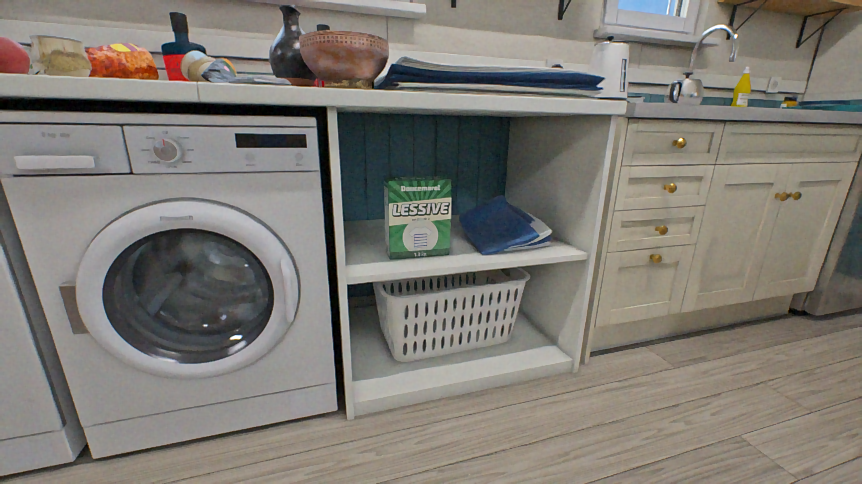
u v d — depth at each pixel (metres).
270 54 0.903
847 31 1.936
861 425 1.112
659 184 1.238
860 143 1.476
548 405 1.167
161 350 0.883
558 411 1.144
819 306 1.664
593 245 1.180
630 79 1.737
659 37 1.650
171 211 0.790
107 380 0.890
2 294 0.783
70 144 0.738
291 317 0.888
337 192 0.895
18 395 0.847
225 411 1.004
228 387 0.985
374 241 1.275
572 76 0.995
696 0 1.768
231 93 0.748
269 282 0.907
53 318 0.819
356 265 1.058
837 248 1.590
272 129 0.837
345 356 1.030
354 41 0.775
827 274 1.628
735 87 1.845
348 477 0.918
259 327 0.935
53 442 0.900
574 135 1.222
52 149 0.732
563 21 1.585
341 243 0.934
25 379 0.842
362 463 0.957
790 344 1.526
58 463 0.918
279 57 0.889
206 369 0.906
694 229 1.337
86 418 0.900
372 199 1.556
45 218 0.764
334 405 1.100
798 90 2.078
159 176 0.802
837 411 1.166
